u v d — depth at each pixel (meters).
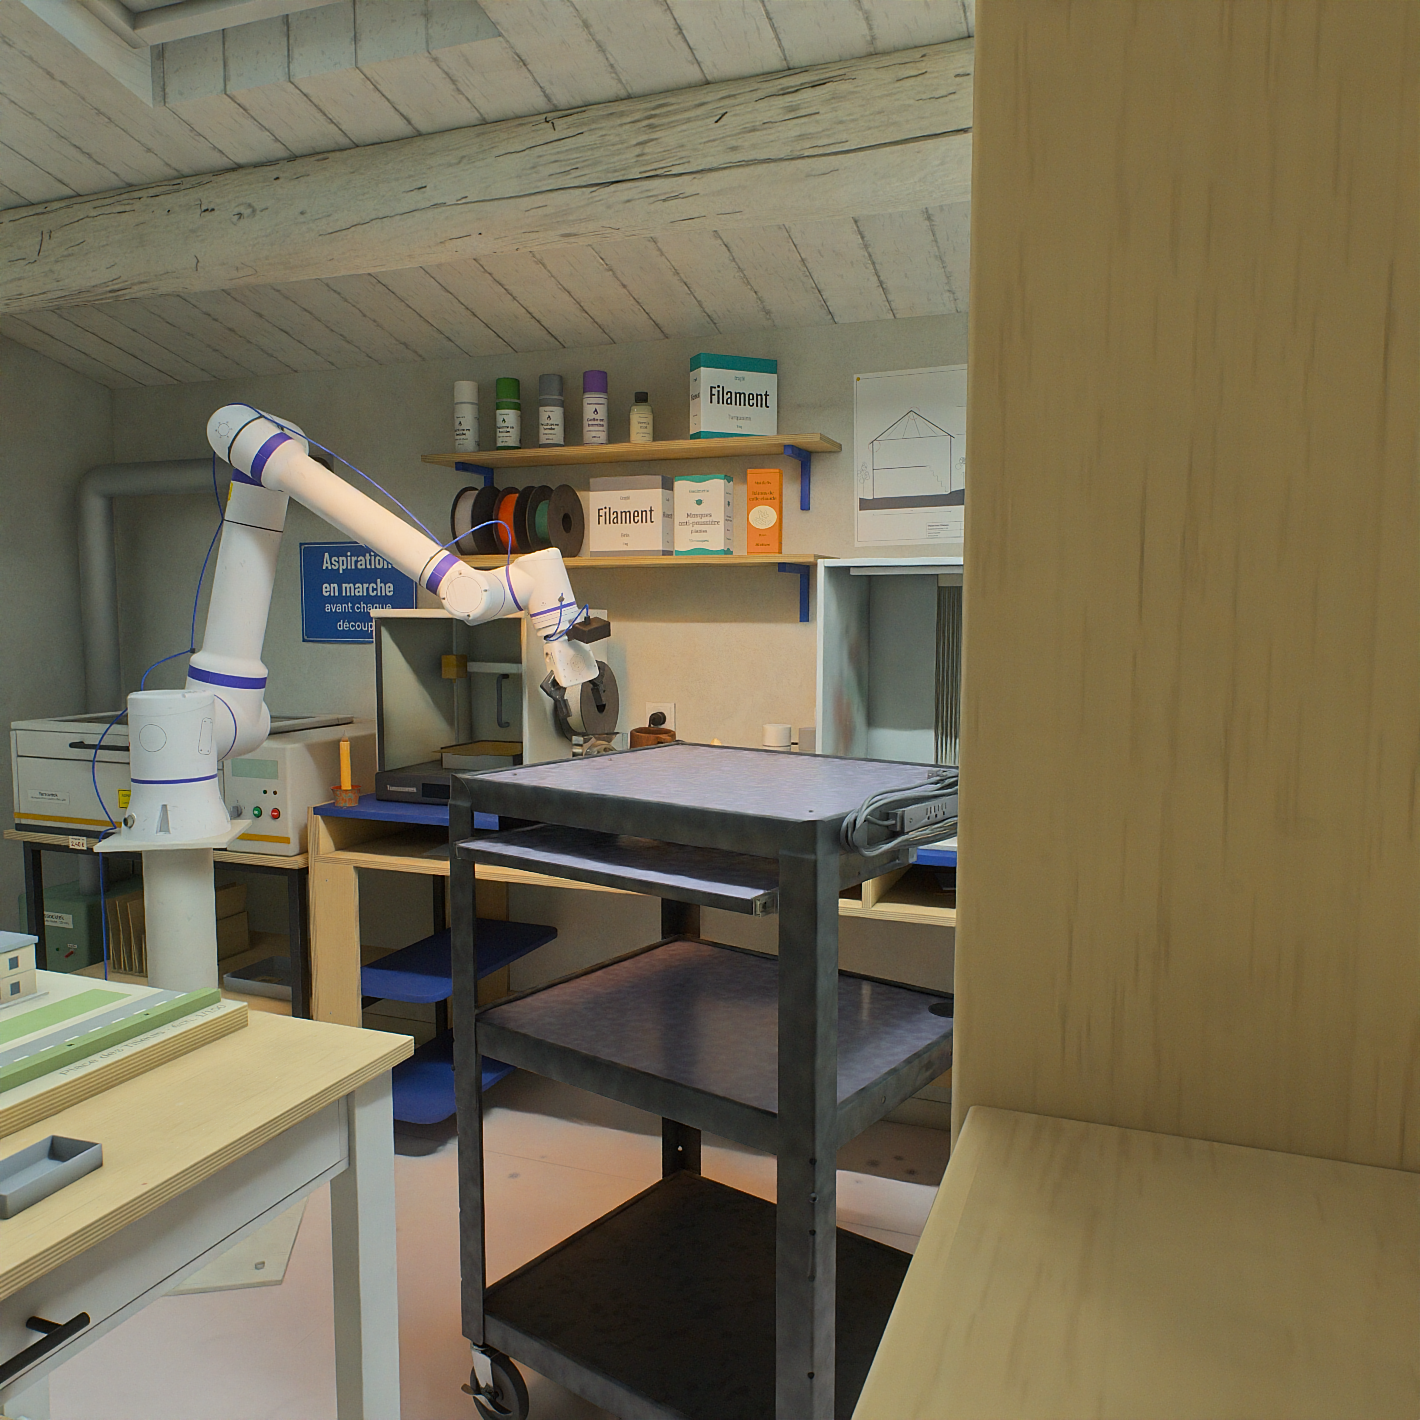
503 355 3.170
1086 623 0.115
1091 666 0.115
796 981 1.404
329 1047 1.346
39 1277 0.919
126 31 2.124
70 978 1.501
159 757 2.232
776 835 1.411
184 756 2.249
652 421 2.922
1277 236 0.106
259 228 2.342
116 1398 1.914
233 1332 2.089
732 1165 2.719
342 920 2.682
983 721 0.120
